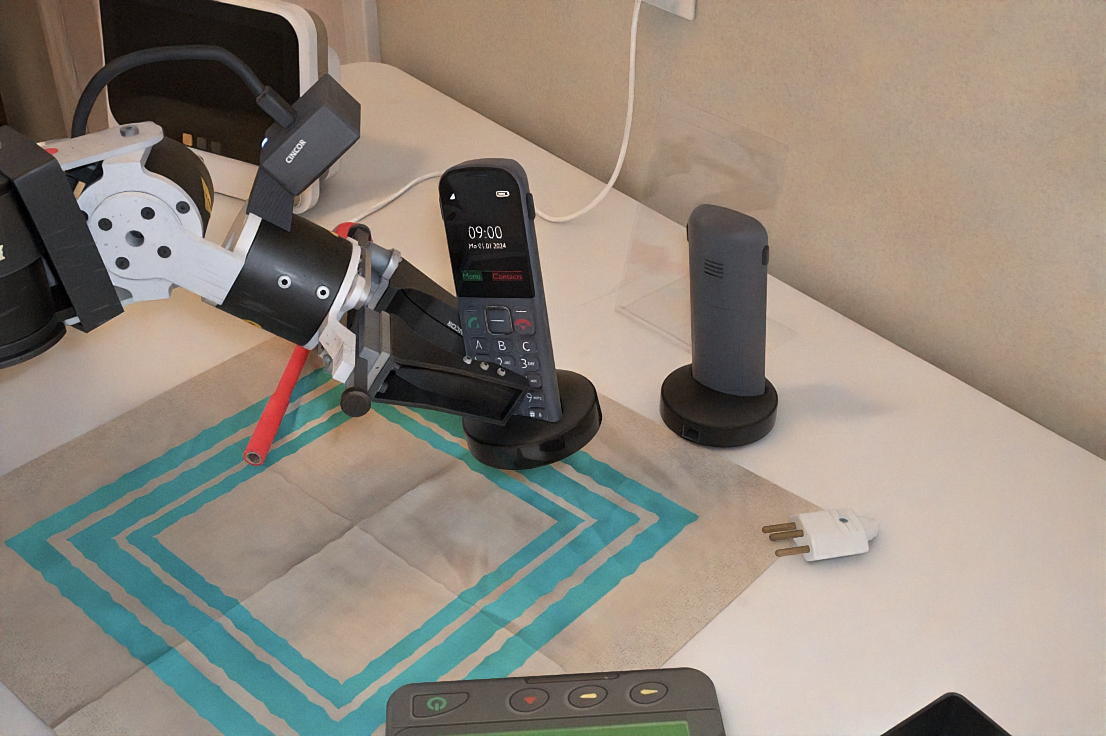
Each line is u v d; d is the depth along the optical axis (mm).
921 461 774
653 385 837
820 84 875
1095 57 711
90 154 558
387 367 588
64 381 840
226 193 1046
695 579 691
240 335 884
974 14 761
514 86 1160
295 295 597
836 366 854
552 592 683
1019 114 761
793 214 939
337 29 1387
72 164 552
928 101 809
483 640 656
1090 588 687
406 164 1096
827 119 881
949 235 834
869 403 821
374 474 762
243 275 588
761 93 921
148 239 568
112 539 716
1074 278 772
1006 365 836
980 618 670
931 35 790
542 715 602
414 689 614
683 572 696
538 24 1099
